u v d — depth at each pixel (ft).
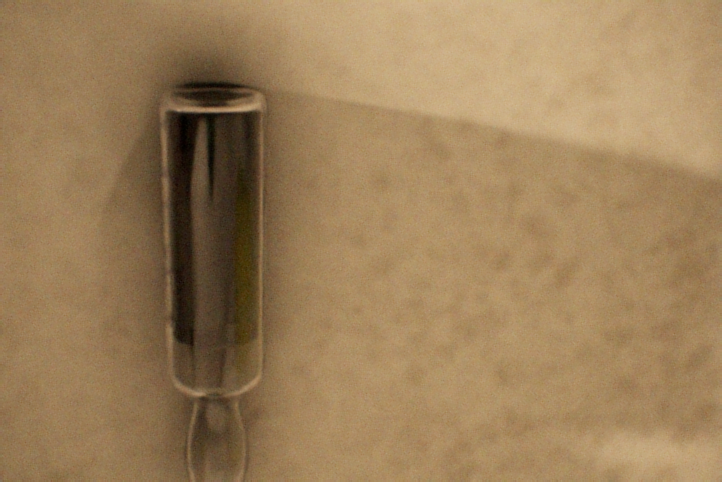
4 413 0.394
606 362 0.420
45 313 0.383
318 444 0.416
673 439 0.437
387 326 0.402
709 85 0.385
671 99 0.385
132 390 0.398
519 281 0.403
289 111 0.368
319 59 0.363
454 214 0.390
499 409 0.421
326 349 0.402
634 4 0.370
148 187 0.371
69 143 0.362
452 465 0.428
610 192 0.394
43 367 0.390
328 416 0.413
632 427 0.433
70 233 0.373
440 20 0.364
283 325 0.396
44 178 0.365
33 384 0.392
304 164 0.375
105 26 0.350
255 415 0.408
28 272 0.376
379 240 0.389
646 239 0.403
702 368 0.427
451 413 0.419
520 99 0.377
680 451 0.440
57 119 0.359
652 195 0.397
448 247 0.394
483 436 0.425
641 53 0.377
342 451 0.419
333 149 0.375
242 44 0.358
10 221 0.369
